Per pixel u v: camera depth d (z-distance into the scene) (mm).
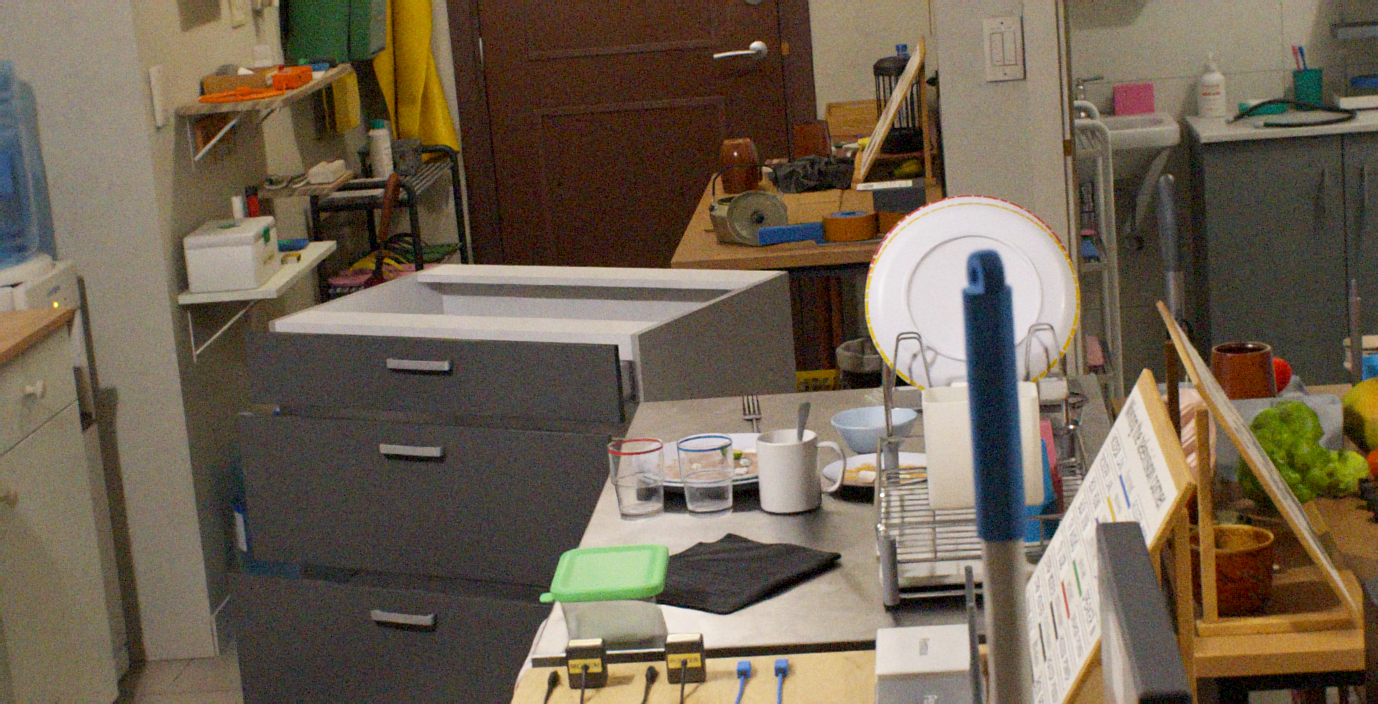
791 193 5955
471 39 7334
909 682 2603
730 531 3319
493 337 4629
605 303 5133
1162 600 1879
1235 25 6680
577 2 7299
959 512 3252
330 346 4715
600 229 7438
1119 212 6810
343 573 5074
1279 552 3175
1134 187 6793
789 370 4959
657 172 7389
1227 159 6394
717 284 4907
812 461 3372
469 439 4549
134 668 5531
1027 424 2828
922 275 3008
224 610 5625
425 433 4594
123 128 5327
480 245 7463
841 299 7338
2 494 4584
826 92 7301
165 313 5407
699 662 2759
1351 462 3352
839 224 5285
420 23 7192
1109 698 2031
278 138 6389
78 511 4974
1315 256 6430
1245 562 2927
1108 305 6057
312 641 4731
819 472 3392
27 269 5077
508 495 4535
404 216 7474
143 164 5340
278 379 4793
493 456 4532
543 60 7343
